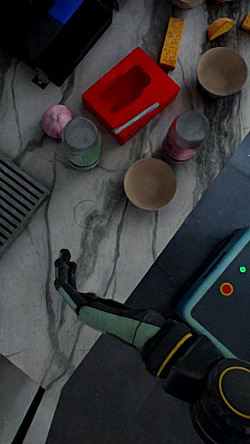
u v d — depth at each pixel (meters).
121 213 0.649
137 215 0.648
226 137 0.666
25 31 0.597
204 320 1.238
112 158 0.662
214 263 1.327
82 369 1.473
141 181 0.647
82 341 0.619
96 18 0.685
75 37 0.680
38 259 0.639
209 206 1.558
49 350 0.618
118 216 0.648
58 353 0.617
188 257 1.530
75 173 0.659
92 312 0.387
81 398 1.458
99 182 0.656
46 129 0.641
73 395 1.460
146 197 0.643
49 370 0.613
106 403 1.454
